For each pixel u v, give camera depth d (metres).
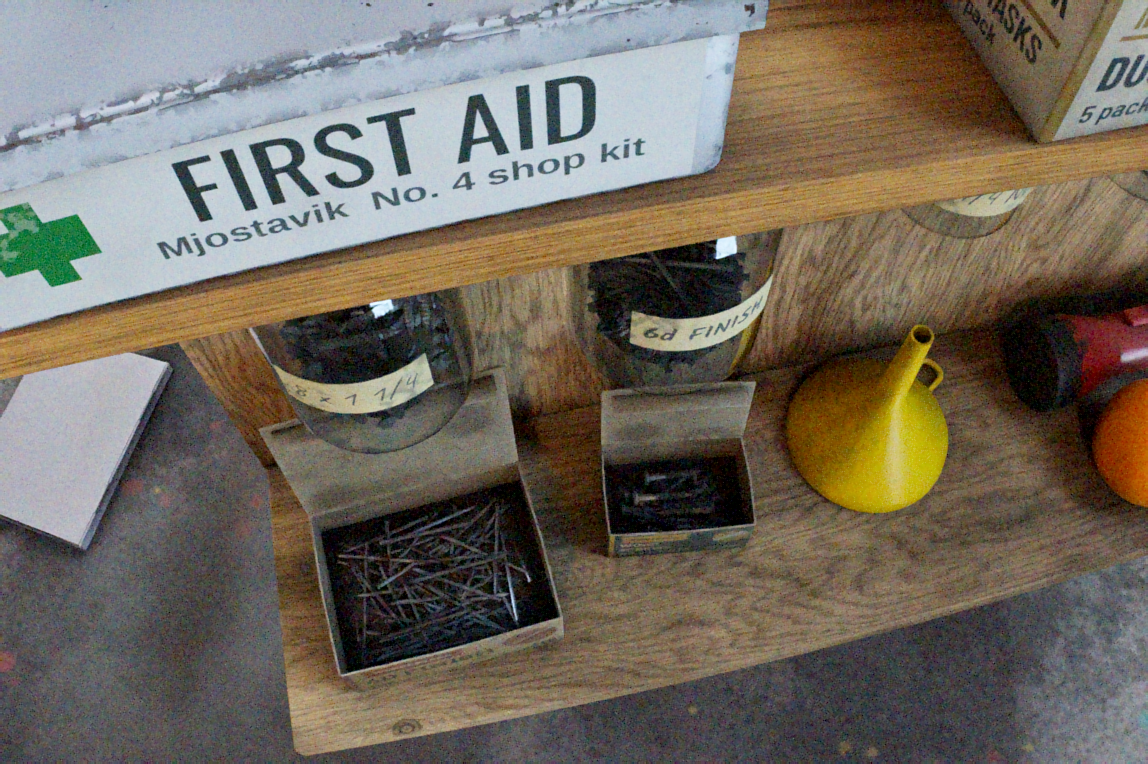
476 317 0.488
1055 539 0.540
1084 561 0.533
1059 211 0.508
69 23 0.197
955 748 1.226
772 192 0.252
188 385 1.527
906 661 1.286
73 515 1.399
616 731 1.260
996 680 1.266
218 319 0.250
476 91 0.208
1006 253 0.537
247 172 0.211
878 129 0.260
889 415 0.527
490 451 0.512
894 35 0.278
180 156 0.202
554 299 0.488
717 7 0.198
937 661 1.284
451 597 0.513
